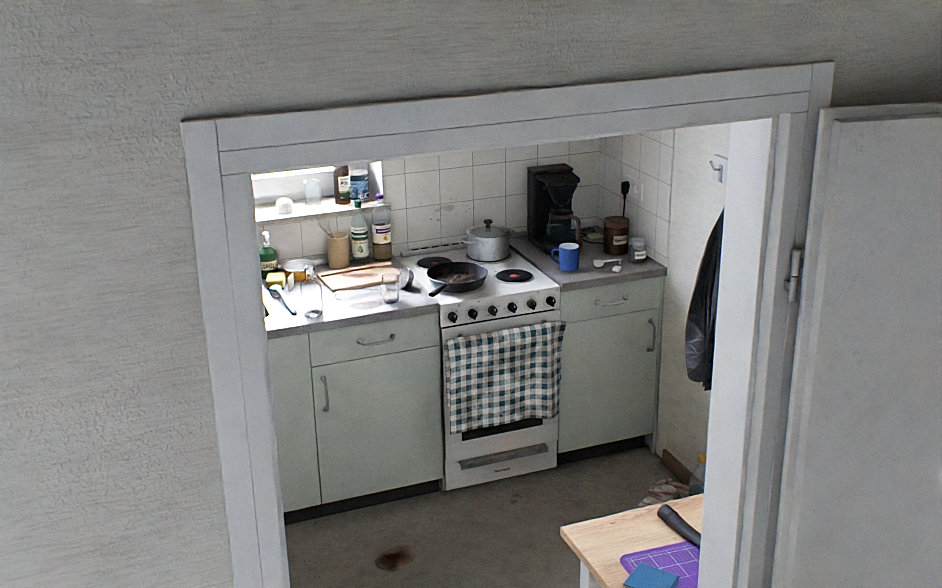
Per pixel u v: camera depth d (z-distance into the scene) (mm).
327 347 3878
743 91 1527
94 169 1260
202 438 1425
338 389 3952
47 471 1364
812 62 1561
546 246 4423
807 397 1694
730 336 1804
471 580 3801
